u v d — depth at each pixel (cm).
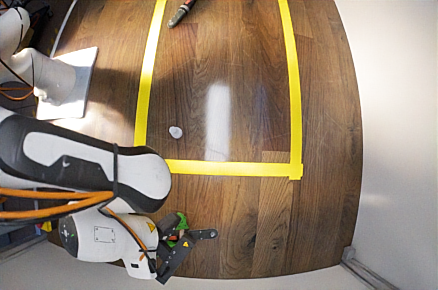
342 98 54.3
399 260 27.2
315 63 54.7
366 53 46.3
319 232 52.7
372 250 40.3
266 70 54.5
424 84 23.5
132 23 55.3
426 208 22.7
